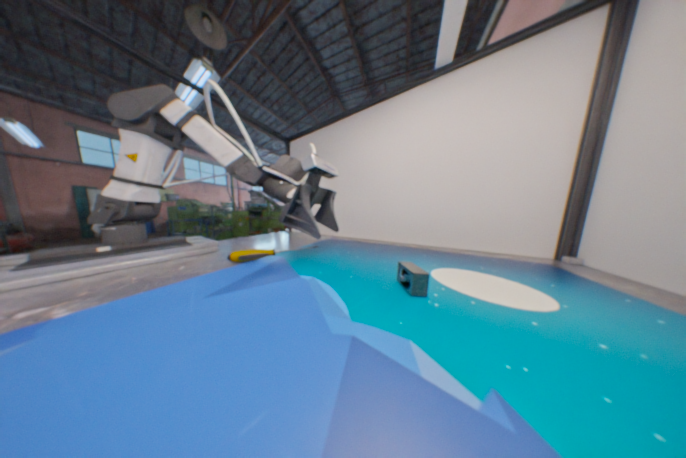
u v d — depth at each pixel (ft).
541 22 1.011
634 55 0.825
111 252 0.892
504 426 0.236
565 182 1.051
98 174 14.536
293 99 14.934
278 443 0.219
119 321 0.466
